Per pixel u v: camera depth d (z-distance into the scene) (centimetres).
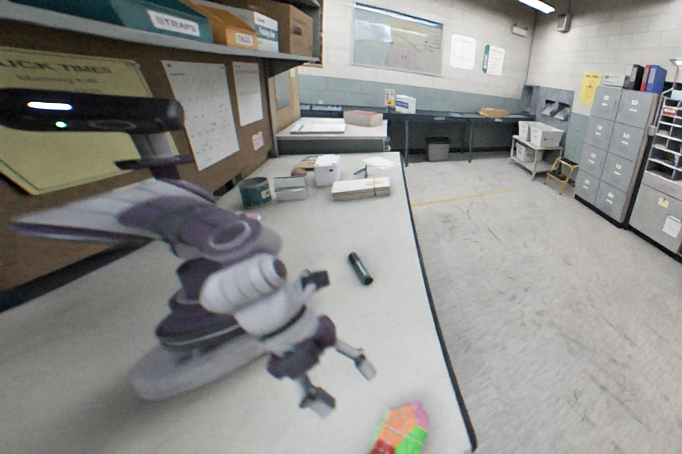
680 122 220.1
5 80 33.8
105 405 27.4
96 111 30.0
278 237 20.8
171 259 44.0
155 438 25.3
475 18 361.2
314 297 45.0
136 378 26.8
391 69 307.9
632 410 90.0
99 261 45.6
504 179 332.8
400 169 121.6
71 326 33.8
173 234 16.5
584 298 152.8
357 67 281.6
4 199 33.6
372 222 75.4
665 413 89.4
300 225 64.7
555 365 106.7
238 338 31.2
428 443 28.1
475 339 112.6
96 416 26.8
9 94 28.2
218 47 38.1
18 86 34.4
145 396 27.2
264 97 91.4
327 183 89.8
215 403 27.4
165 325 27.3
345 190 83.3
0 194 33.4
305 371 17.4
